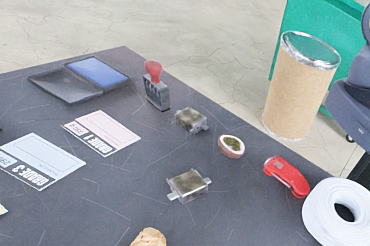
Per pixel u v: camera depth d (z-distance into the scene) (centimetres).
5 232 34.2
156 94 54.7
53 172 40.9
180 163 50.5
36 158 41.3
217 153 55.4
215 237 43.6
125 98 56.2
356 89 63.3
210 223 44.9
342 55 180.0
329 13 167.2
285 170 55.9
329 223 47.1
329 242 47.6
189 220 43.9
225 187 50.7
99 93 53.7
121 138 49.2
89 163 44.1
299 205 54.3
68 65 54.6
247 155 58.1
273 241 46.9
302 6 171.6
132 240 38.9
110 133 49.0
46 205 37.8
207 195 48.2
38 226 35.9
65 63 54.6
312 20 174.3
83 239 36.8
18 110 45.7
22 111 45.9
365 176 104.8
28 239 34.6
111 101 54.3
